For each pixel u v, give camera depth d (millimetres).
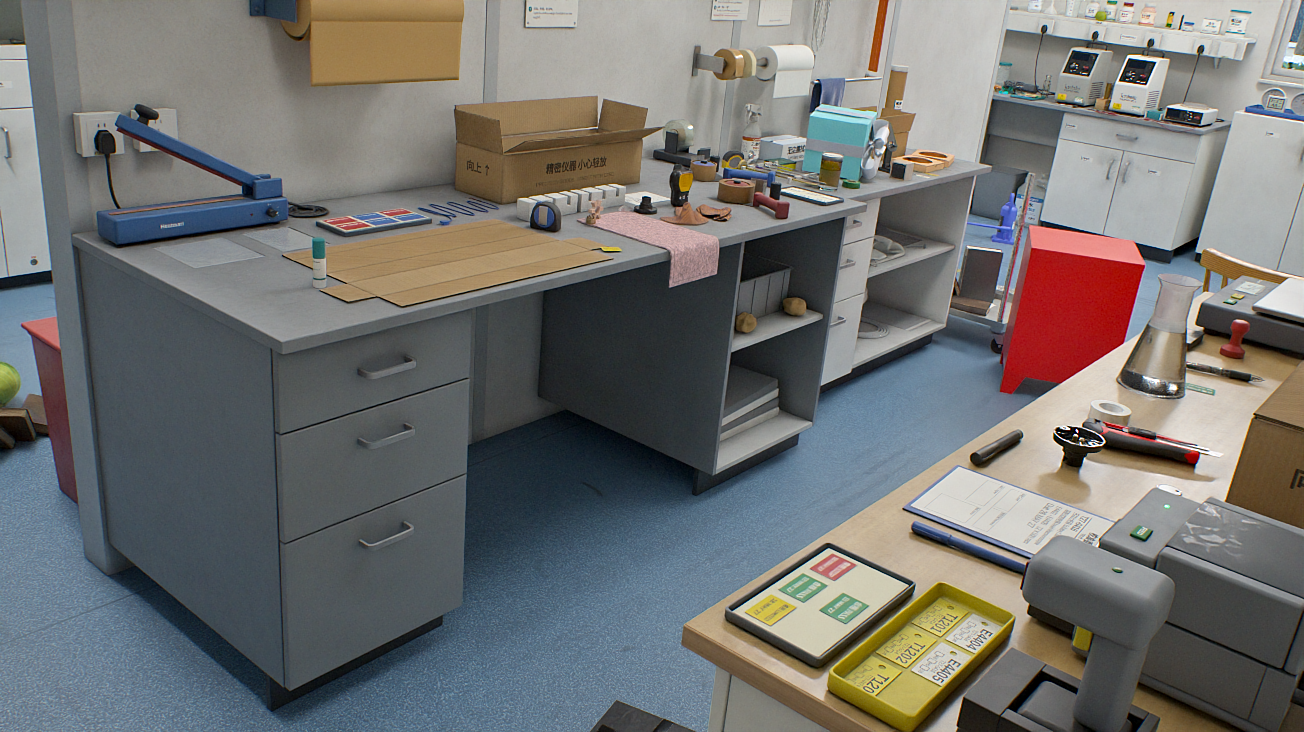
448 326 2213
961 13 5159
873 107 4491
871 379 4336
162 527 2398
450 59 2768
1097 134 6601
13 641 2392
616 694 2413
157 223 2311
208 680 2333
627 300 3295
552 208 2680
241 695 2299
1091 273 4089
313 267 2140
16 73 4139
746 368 3754
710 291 3082
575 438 3593
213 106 2491
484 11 3000
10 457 3137
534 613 2666
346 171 2817
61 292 2435
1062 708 907
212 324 2044
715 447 3203
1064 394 1705
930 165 4199
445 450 2315
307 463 2045
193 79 2437
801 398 3634
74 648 2389
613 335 3366
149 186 2435
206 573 2307
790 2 4077
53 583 2600
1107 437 1513
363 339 2057
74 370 2488
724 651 1018
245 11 2481
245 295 2075
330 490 2108
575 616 2670
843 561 1162
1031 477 1416
